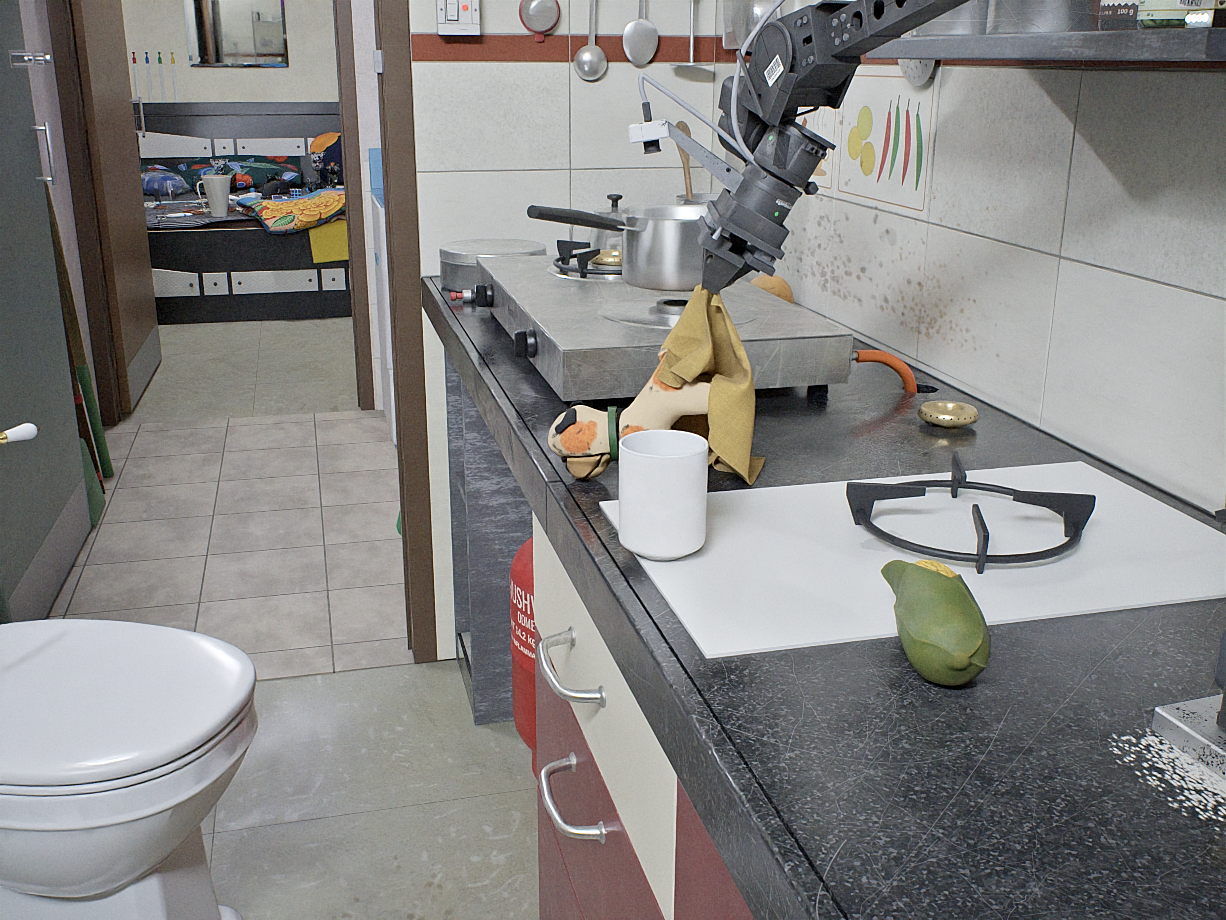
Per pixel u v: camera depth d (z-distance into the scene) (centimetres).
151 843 150.5
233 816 209.4
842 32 101.0
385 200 237.6
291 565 311.9
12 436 177.7
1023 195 140.5
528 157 234.9
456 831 205.6
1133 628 91.6
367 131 420.1
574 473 121.7
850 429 140.5
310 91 780.4
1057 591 97.2
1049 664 86.1
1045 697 81.6
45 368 293.8
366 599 292.6
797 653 87.5
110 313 429.7
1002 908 61.3
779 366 149.6
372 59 413.4
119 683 160.6
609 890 116.8
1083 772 73.1
